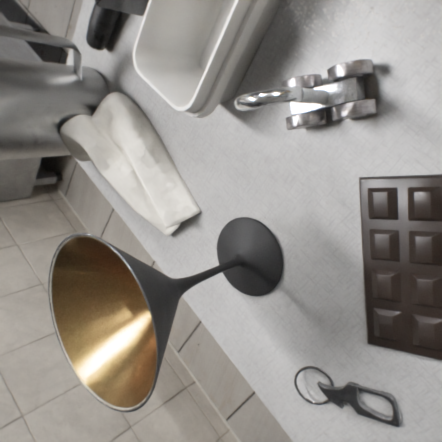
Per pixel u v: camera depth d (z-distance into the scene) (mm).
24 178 1770
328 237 343
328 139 328
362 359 343
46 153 459
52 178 1915
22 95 406
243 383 1455
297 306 374
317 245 350
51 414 1295
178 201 428
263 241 375
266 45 348
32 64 433
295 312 376
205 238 431
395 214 301
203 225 429
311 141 337
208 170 412
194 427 1475
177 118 426
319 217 344
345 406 361
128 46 453
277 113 352
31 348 1408
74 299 310
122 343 308
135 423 1393
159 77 360
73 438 1276
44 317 1507
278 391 405
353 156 318
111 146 452
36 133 425
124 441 1336
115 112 449
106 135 464
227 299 426
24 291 1543
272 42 344
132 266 243
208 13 368
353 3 299
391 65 291
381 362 333
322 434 381
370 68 282
